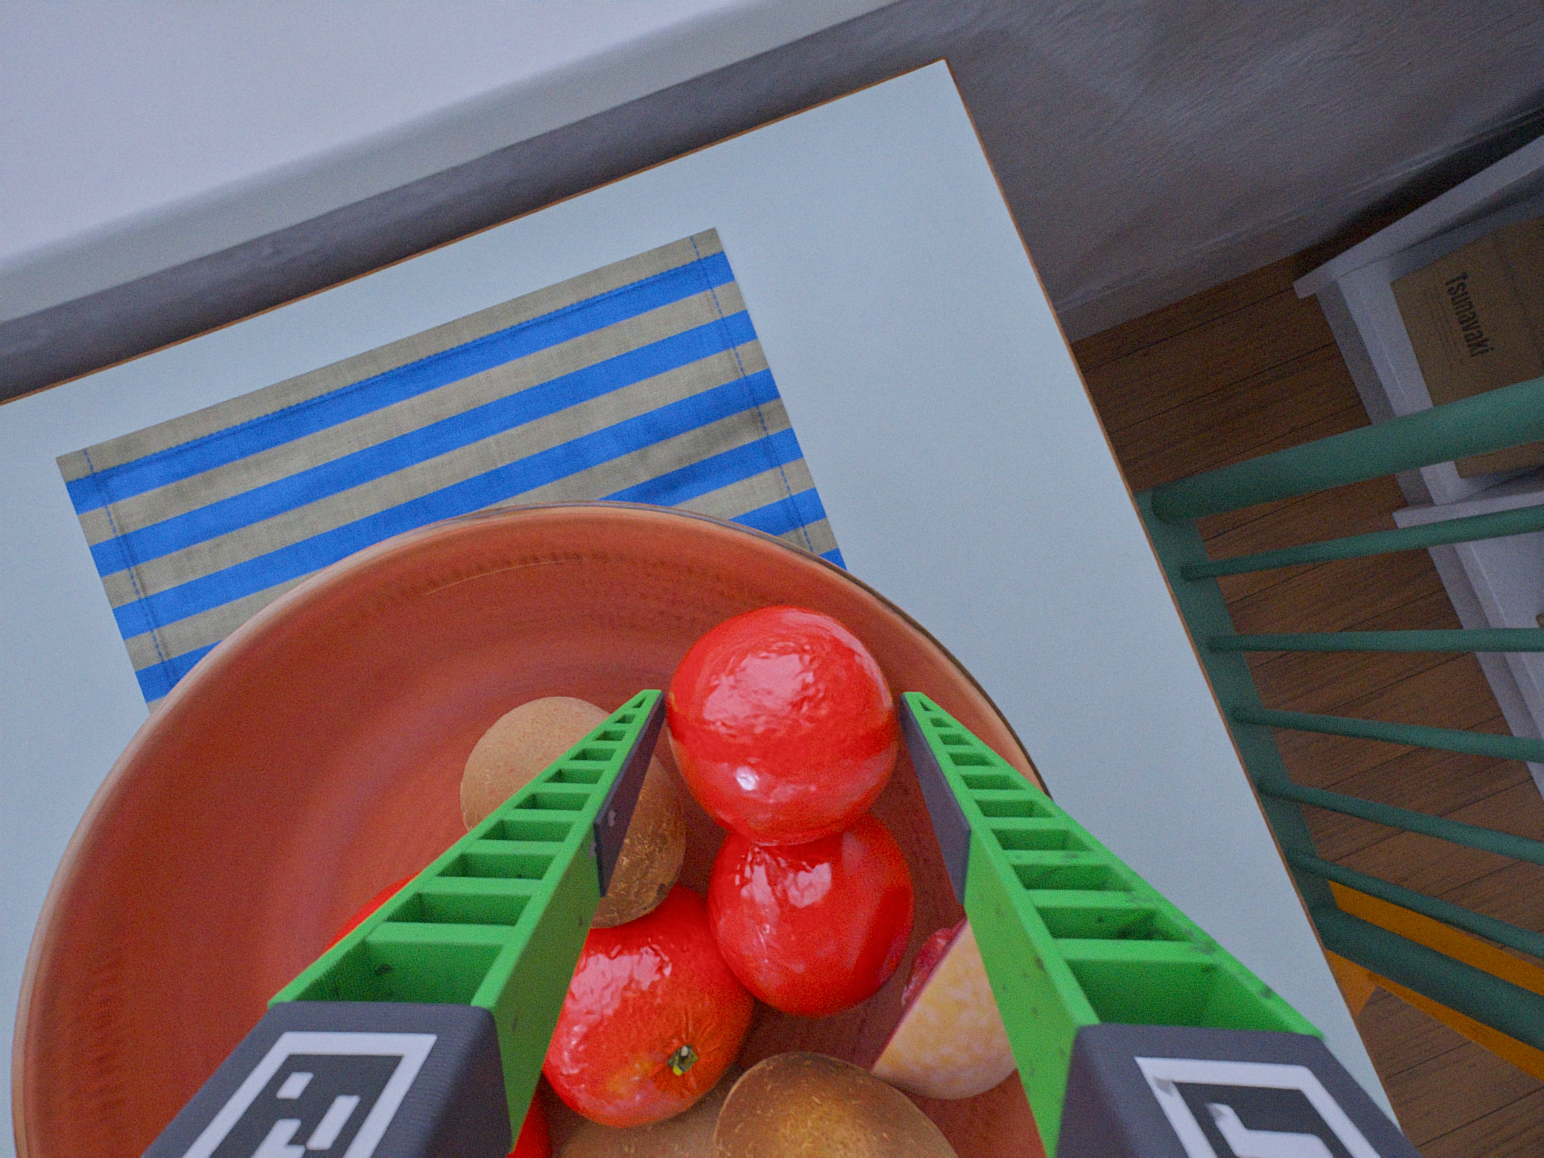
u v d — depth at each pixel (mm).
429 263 219
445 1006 64
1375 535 383
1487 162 937
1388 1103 219
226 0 193
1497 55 559
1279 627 987
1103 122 393
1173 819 220
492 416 217
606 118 243
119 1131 168
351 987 72
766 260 223
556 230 221
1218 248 787
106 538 212
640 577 184
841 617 176
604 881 101
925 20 259
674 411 219
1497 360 840
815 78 265
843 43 253
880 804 198
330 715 185
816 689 127
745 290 222
